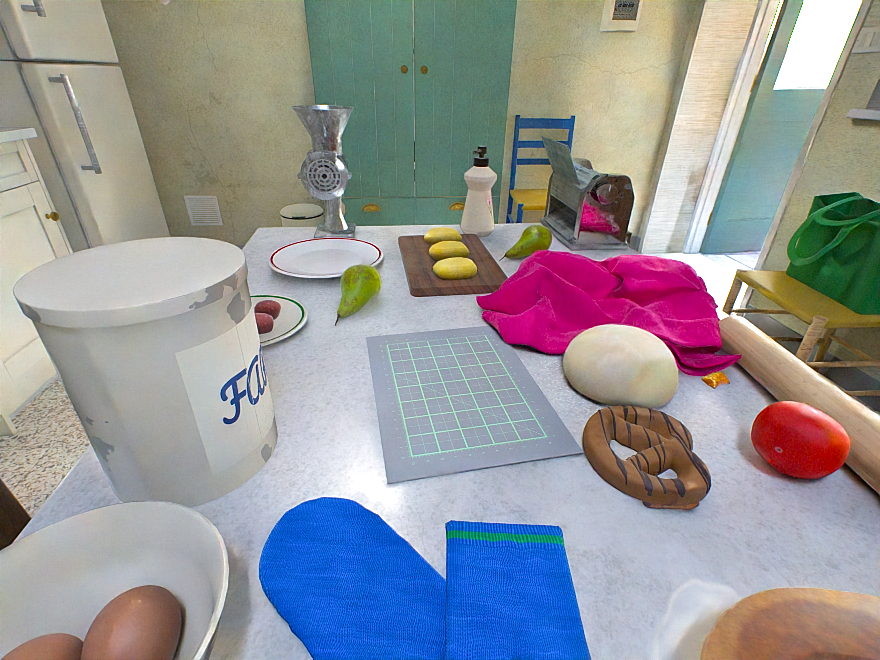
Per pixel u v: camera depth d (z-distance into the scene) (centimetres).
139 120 254.2
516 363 53.0
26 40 157.4
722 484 38.2
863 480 39.0
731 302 176.0
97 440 32.1
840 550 33.2
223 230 288.0
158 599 24.8
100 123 194.0
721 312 66.2
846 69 180.0
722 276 286.1
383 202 246.0
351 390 48.3
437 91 223.4
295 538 32.2
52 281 29.6
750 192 304.4
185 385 30.6
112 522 27.9
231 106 256.0
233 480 36.2
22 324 159.4
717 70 268.9
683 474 37.6
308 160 78.4
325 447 41.0
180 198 275.9
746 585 30.7
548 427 43.4
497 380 49.9
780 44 260.0
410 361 52.9
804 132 292.0
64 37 175.6
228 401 33.5
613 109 281.5
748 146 286.1
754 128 281.1
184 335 29.4
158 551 28.5
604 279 66.3
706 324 54.7
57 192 180.1
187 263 32.8
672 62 273.0
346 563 30.6
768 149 292.0
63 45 174.8
